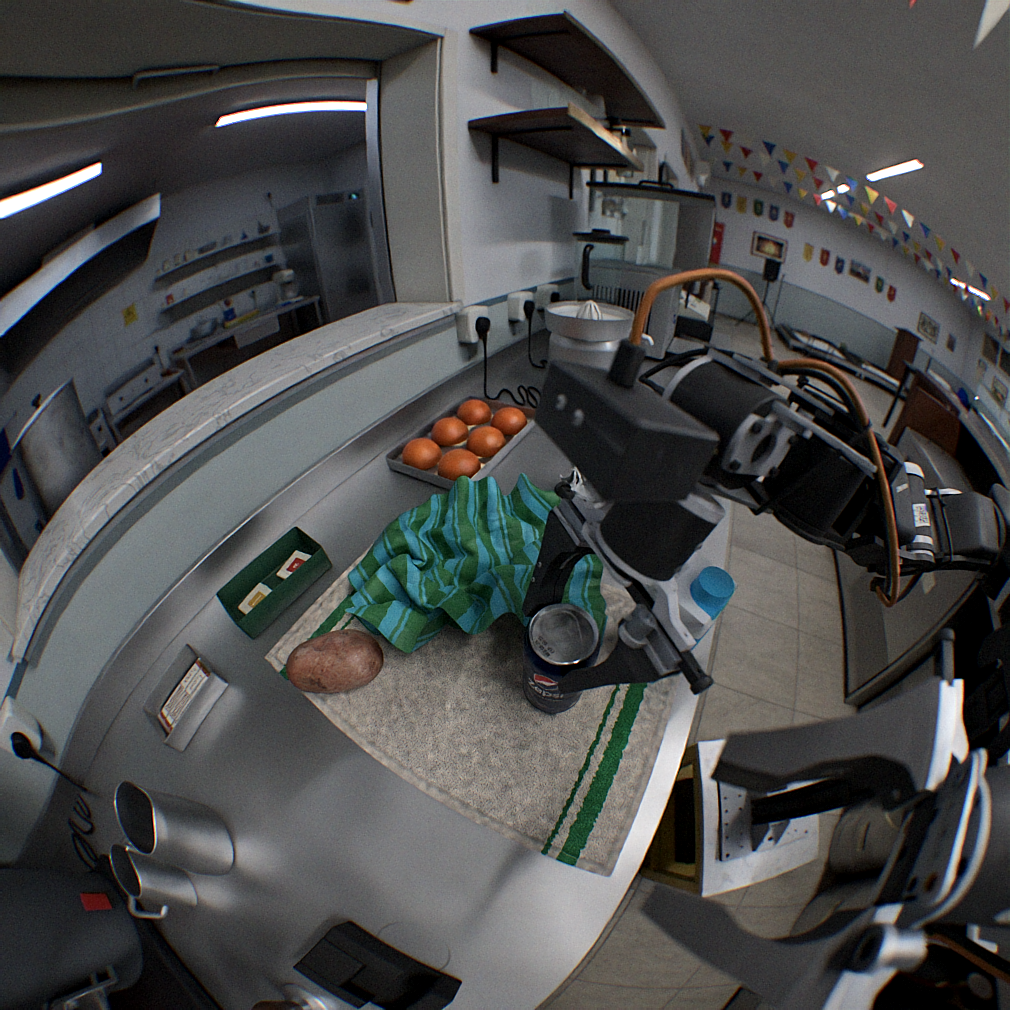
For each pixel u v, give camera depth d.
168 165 0.605
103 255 0.843
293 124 1.184
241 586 0.399
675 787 0.808
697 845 0.505
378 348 0.566
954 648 0.546
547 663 0.241
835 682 1.096
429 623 0.314
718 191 4.503
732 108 1.321
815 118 0.688
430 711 0.319
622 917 0.617
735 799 0.535
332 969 0.088
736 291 5.730
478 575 0.417
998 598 0.115
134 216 0.734
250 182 1.884
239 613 0.389
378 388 0.602
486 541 0.462
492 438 0.617
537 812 0.251
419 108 0.373
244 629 0.349
